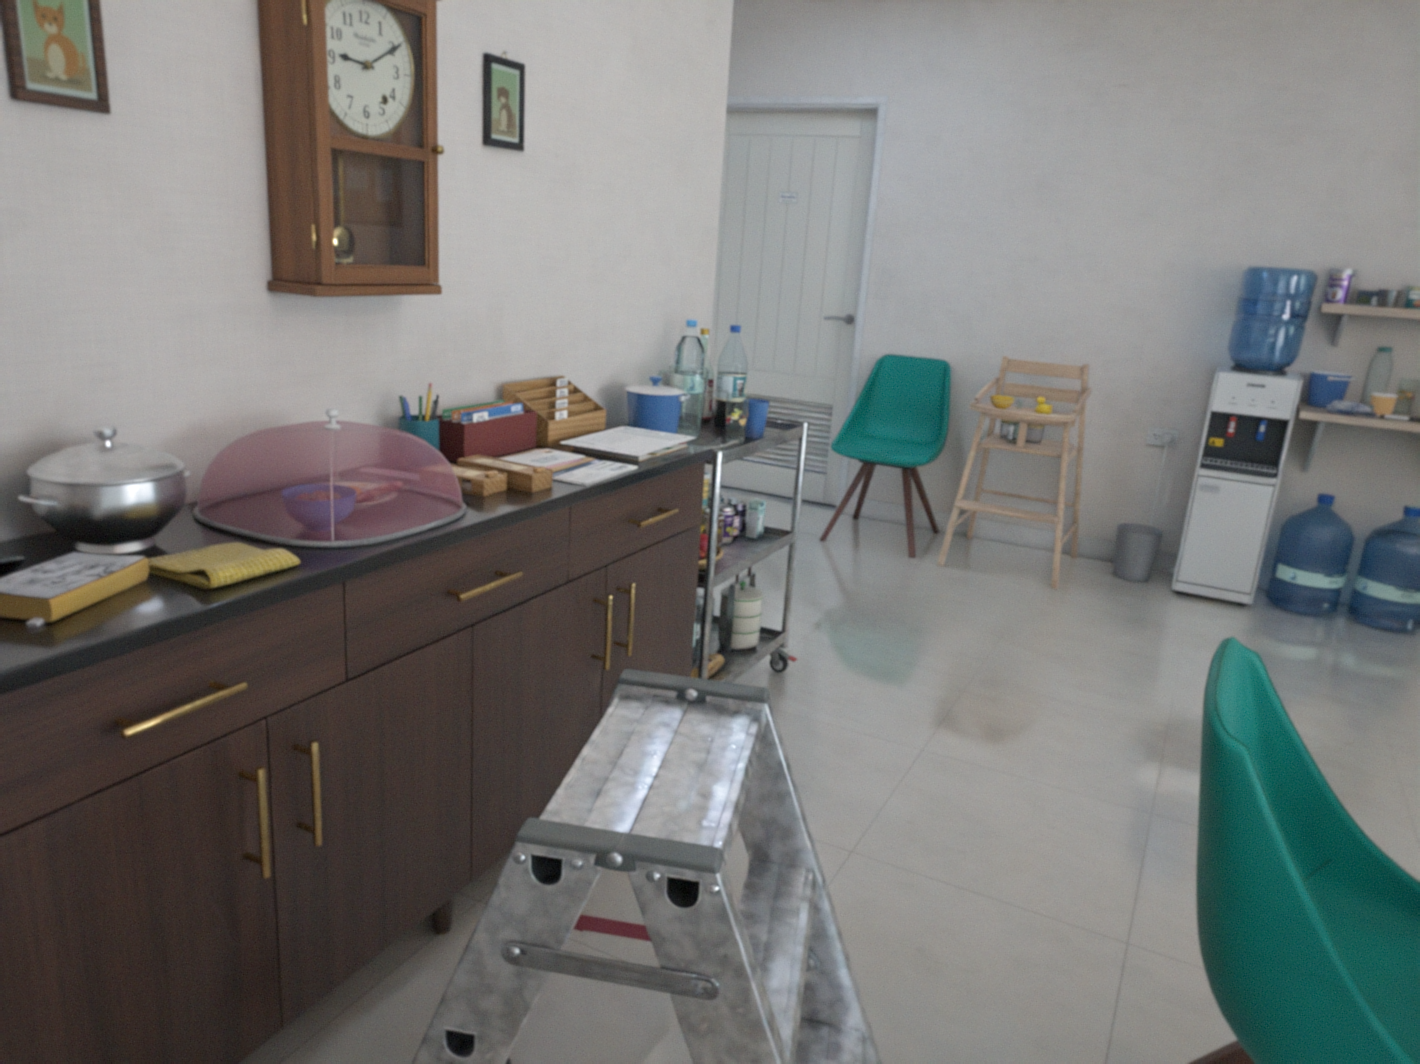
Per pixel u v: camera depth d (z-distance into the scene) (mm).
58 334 1542
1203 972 2082
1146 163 4511
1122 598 4395
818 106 5103
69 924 1246
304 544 1580
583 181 2639
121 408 1649
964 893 2281
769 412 5687
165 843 1345
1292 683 3598
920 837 2487
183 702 1329
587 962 1031
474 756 1917
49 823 1199
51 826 1202
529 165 2436
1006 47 4665
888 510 5372
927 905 2230
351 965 1717
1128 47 4450
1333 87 4160
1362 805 2792
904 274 5086
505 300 2447
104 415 1626
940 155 4891
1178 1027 1926
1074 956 2100
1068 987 2010
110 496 1438
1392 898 1488
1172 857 2479
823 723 3047
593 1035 1807
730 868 2312
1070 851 2473
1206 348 4558
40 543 1519
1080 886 2337
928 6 4777
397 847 1766
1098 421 4824
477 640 1860
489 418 2290
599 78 2621
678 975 1016
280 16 1716
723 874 999
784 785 1382
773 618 3877
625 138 2773
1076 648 3784
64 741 1196
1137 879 2380
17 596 1233
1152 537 4569
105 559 1383
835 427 5509
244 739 1429
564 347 2696
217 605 1334
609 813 1090
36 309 1508
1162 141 4466
